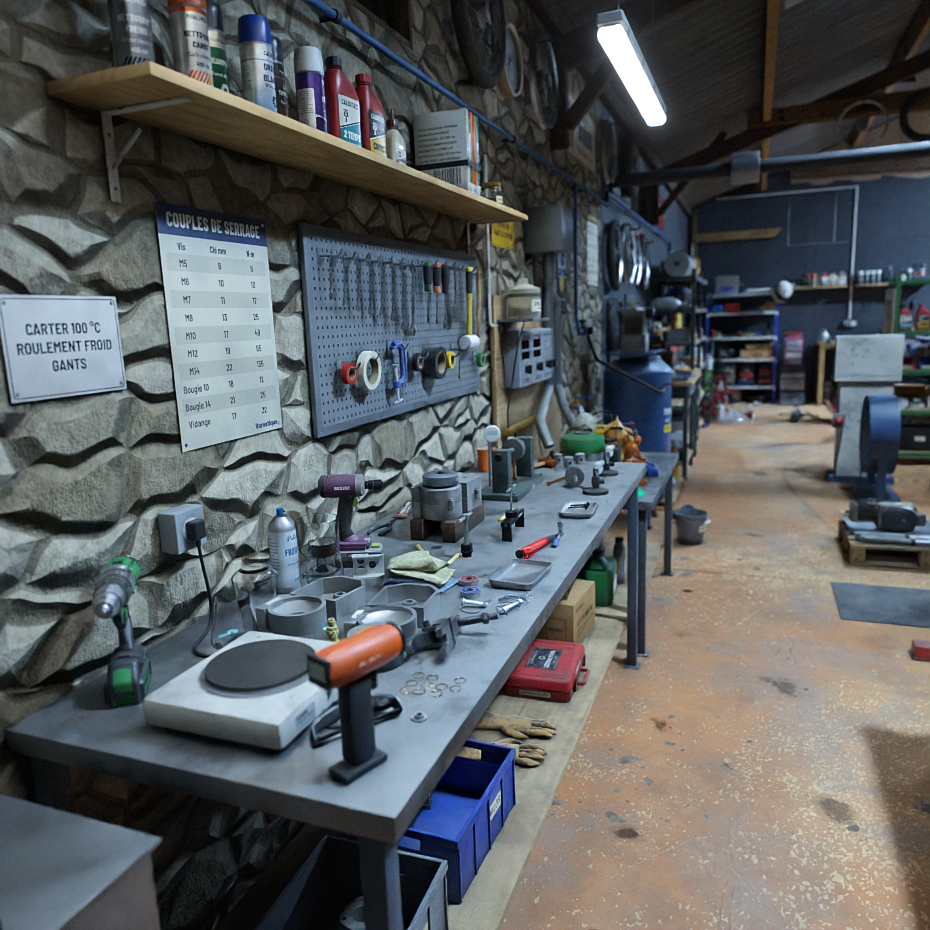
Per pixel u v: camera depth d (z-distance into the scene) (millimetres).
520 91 3666
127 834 987
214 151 1631
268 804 1028
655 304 8005
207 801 1682
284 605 1606
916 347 9509
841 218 11634
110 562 1305
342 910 1712
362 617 1503
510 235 3575
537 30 3903
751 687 3060
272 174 1828
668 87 6150
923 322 6896
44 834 994
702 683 3109
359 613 1511
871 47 7074
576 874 2074
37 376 1240
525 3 3693
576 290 4718
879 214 11443
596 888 2021
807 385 12261
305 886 1626
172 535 1497
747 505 5898
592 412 5580
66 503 1308
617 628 3201
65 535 1308
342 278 2113
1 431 1190
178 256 1533
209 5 1414
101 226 1358
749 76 6566
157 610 1519
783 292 11519
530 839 1928
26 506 1236
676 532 5252
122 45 1250
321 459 2080
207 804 1682
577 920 1916
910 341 9516
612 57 2541
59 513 1295
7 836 992
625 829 2245
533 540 2114
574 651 2812
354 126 1900
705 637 3546
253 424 1783
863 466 6123
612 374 5239
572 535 2147
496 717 2480
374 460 2373
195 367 1591
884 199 11383
